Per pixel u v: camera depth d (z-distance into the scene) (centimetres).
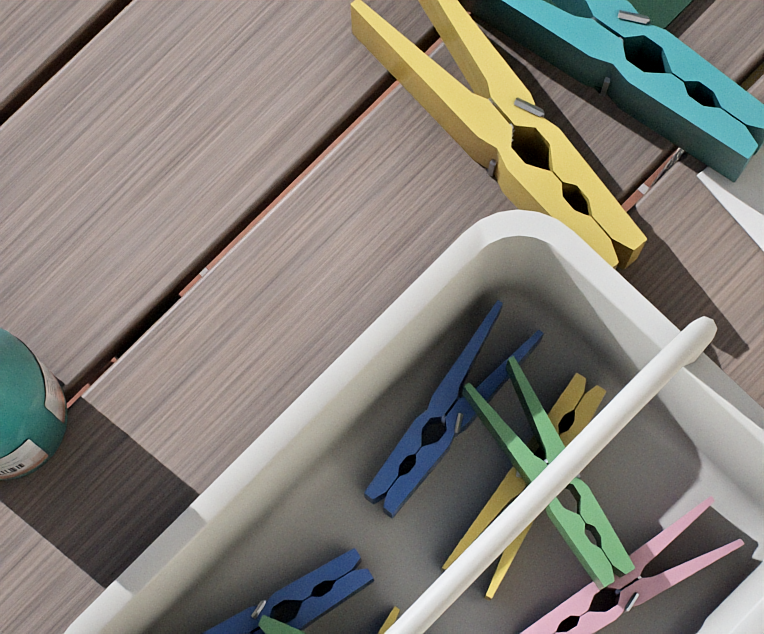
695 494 69.2
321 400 63.7
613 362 68.9
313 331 70.7
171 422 70.2
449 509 69.2
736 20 72.6
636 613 68.5
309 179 71.7
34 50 72.6
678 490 69.2
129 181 71.7
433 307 65.1
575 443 55.6
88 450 70.0
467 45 69.4
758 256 71.0
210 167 71.8
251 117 72.1
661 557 68.8
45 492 69.8
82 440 70.1
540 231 64.6
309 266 71.1
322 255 71.2
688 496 69.2
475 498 69.2
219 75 72.4
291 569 68.8
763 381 70.2
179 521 63.1
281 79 72.3
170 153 71.9
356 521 69.1
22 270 71.2
